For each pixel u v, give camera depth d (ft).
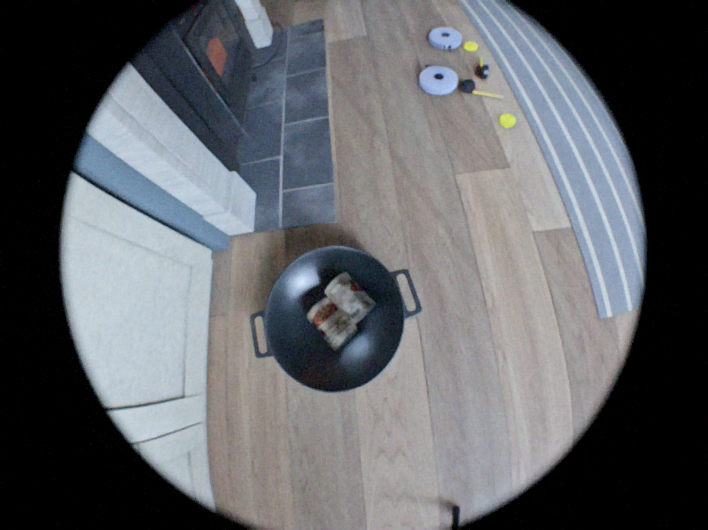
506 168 2.603
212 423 2.224
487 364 2.071
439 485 1.825
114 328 1.393
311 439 2.081
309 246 2.647
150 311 1.704
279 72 3.594
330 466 1.990
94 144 1.292
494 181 2.576
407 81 3.184
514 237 2.369
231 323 2.508
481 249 2.382
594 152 2.499
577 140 2.574
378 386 2.146
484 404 1.977
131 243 1.613
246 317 2.505
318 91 3.331
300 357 2.113
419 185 2.683
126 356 1.441
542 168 2.544
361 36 3.636
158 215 1.906
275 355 2.010
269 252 2.691
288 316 2.255
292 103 3.329
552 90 2.837
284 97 3.398
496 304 2.211
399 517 1.777
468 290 2.285
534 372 1.988
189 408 1.864
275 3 4.458
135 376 1.475
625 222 2.212
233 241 2.798
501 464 1.801
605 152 2.478
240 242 2.781
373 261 2.157
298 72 3.527
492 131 2.769
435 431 1.969
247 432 2.162
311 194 2.824
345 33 3.720
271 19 4.227
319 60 3.551
